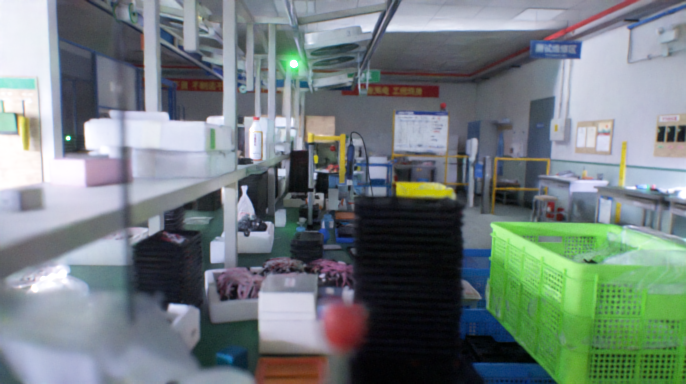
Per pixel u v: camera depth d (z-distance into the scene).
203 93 11.911
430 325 0.799
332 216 2.724
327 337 0.280
